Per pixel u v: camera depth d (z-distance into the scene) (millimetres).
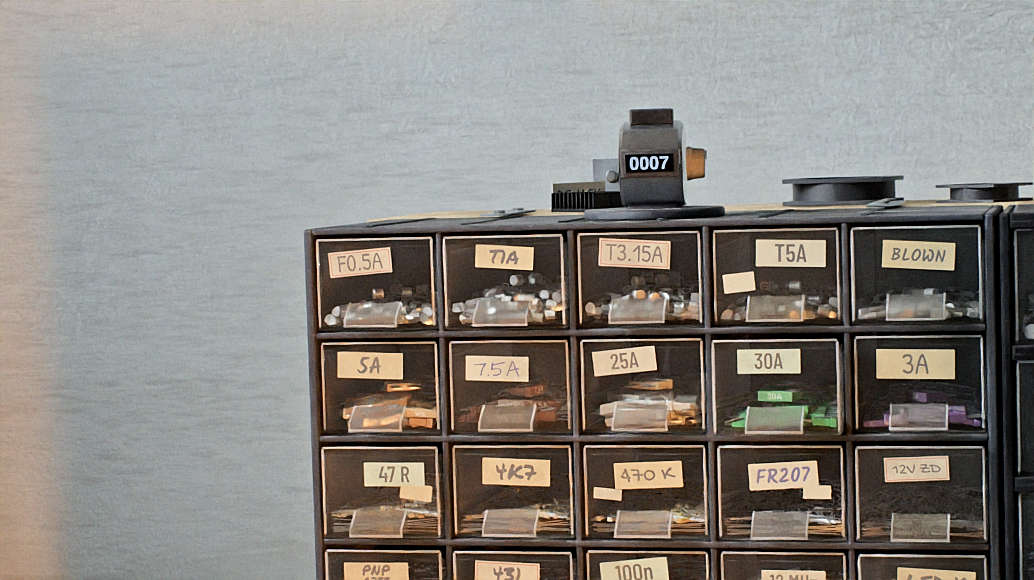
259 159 1483
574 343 1132
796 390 1127
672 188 1154
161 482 1513
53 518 1532
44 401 1528
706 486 1232
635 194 1158
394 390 1181
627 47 1425
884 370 1100
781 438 1112
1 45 1518
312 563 1493
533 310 1137
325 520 1171
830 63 1397
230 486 1503
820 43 1398
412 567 1277
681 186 1154
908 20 1385
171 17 1490
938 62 1383
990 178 1381
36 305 1525
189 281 1500
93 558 1528
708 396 1119
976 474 1238
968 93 1380
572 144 1437
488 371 1144
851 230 1117
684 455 1273
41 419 1529
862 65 1393
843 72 1396
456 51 1449
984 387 1234
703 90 1416
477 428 1177
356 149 1468
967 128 1382
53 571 1535
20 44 1515
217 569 1508
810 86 1401
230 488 1503
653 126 1161
